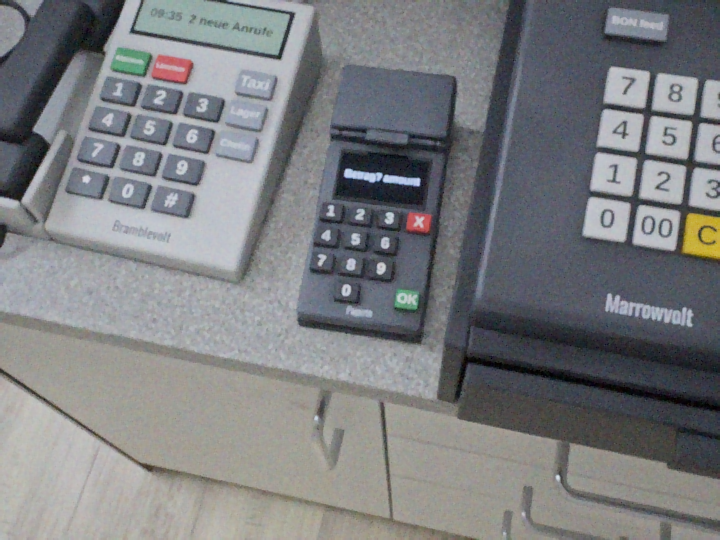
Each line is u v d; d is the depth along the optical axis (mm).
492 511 877
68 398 838
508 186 363
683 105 358
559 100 370
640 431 383
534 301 350
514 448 605
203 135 505
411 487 857
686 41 370
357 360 475
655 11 375
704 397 358
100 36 543
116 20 556
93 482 1264
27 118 491
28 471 1277
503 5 604
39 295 505
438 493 852
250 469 999
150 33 535
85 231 500
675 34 371
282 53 521
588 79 371
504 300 352
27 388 848
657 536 790
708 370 361
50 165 499
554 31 378
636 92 362
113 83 522
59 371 725
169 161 502
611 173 355
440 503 907
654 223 347
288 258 510
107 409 845
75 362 678
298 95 535
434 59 582
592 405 370
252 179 499
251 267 508
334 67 583
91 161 508
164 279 507
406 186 488
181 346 485
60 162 509
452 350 377
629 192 352
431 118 491
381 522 1216
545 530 696
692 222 346
